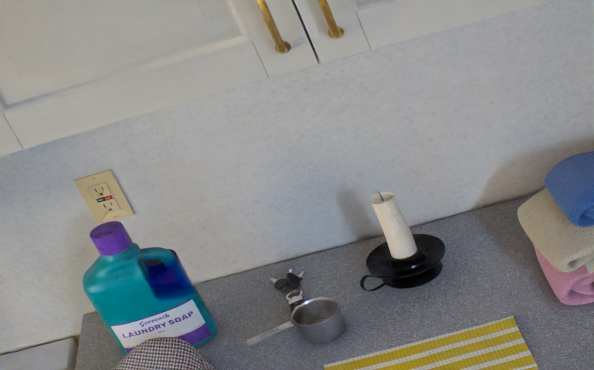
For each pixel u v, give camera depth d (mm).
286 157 2068
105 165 2052
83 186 2066
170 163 2058
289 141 2051
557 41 1978
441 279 1969
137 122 2010
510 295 1869
